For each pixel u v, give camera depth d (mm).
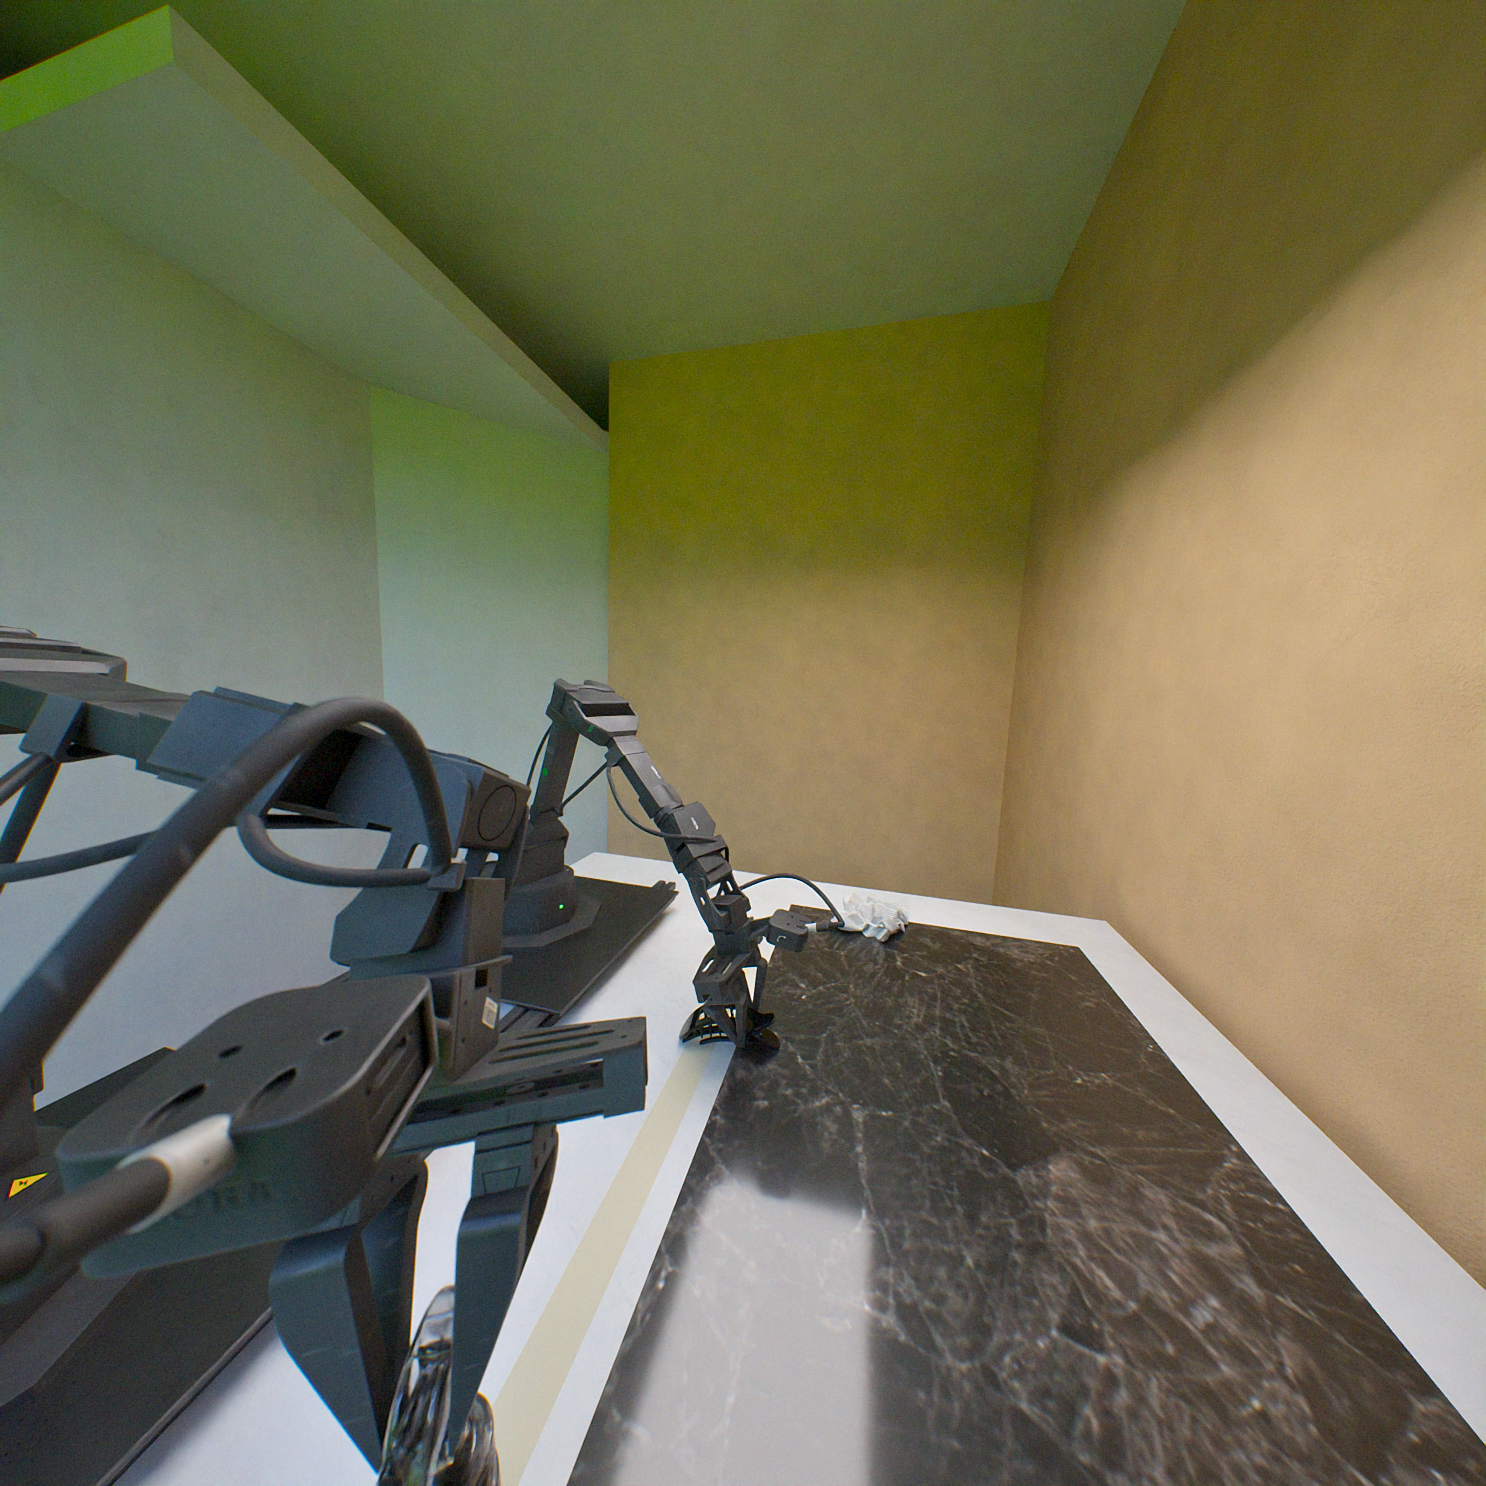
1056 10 1011
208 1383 303
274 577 1530
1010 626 1876
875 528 1963
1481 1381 329
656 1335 334
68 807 1163
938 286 1703
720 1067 575
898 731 2020
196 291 1319
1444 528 475
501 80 1166
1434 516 484
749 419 2044
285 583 1560
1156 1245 402
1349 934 541
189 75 867
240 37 1105
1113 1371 325
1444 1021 449
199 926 1409
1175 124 1002
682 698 2245
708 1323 341
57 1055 1171
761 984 627
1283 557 662
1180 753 853
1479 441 451
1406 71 540
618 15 1044
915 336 1859
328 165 1085
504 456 2020
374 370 1688
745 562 2109
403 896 177
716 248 1589
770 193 1406
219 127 948
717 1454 283
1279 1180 463
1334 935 557
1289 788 629
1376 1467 288
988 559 1872
